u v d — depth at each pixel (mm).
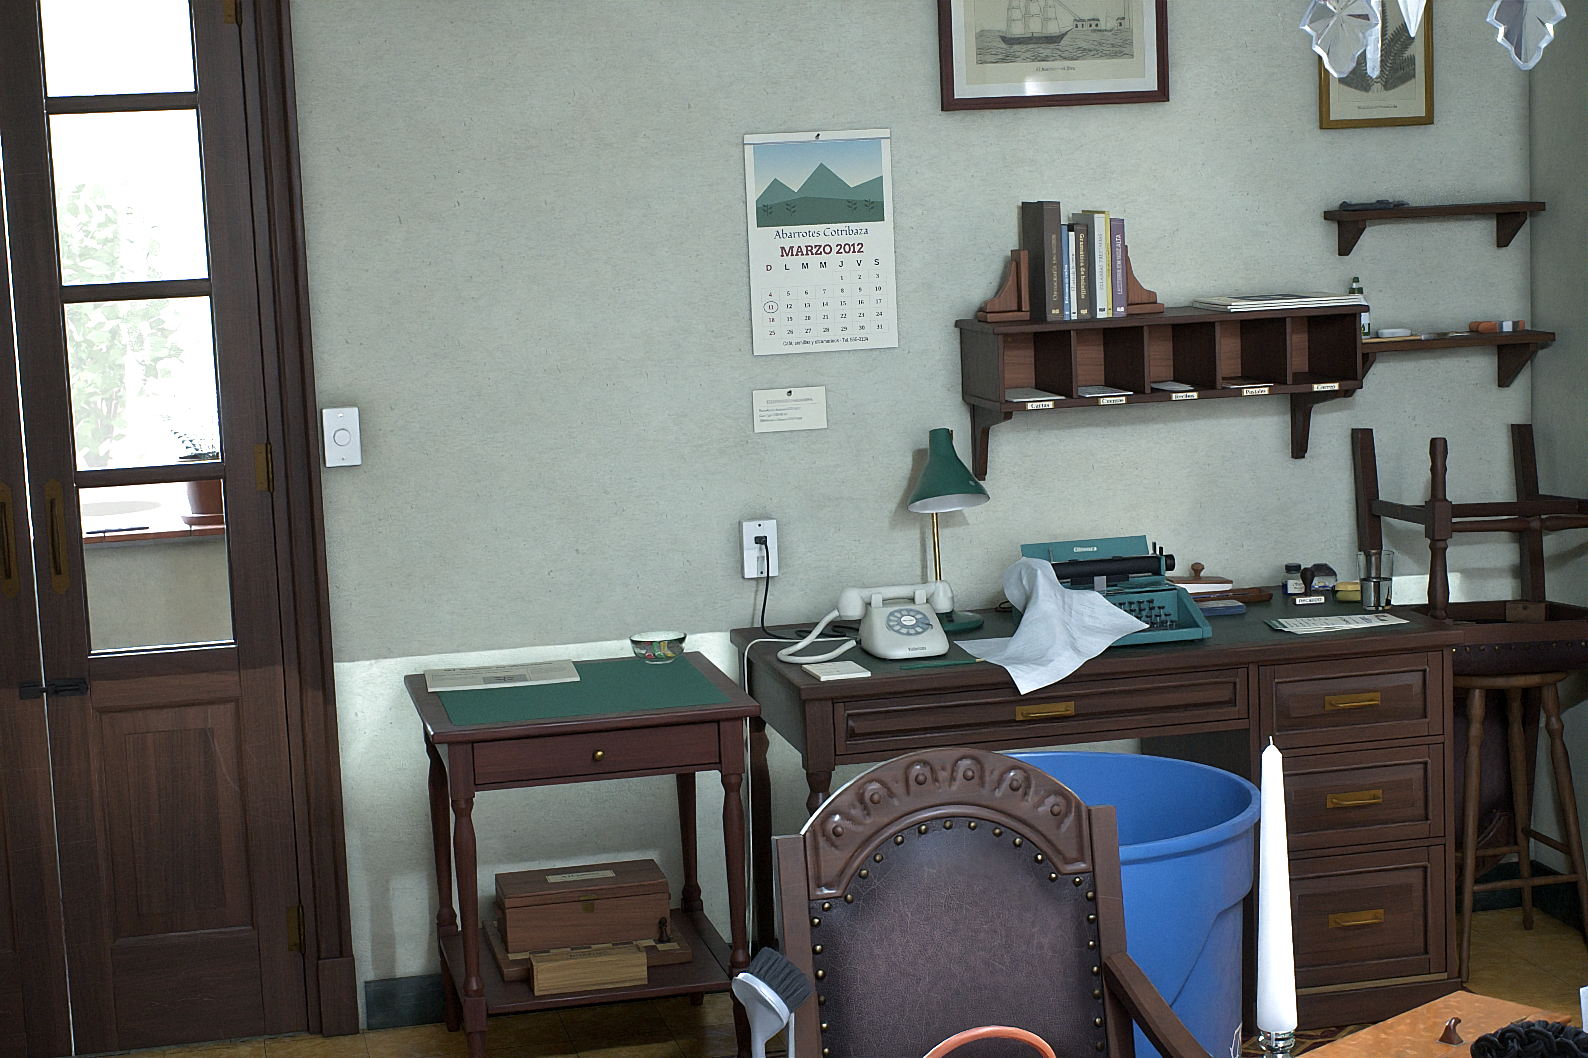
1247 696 5302
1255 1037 5379
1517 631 5532
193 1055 5551
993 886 3413
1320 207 5894
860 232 5683
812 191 5652
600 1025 5629
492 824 5678
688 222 5611
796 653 5397
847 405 5728
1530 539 5940
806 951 3377
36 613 5434
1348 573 6011
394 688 5600
